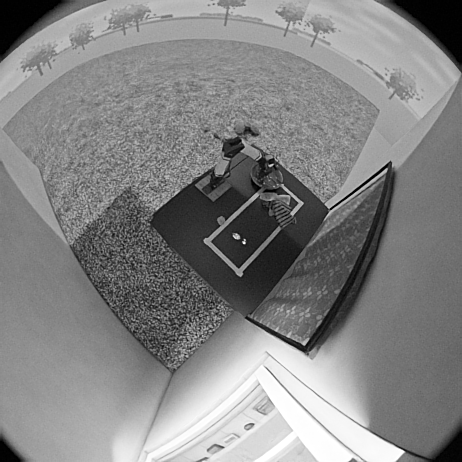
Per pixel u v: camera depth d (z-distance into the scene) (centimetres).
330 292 58.0
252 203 131.5
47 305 80.3
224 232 122.8
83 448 22.2
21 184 115.5
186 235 119.0
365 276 47.9
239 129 253.2
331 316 41.4
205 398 67.0
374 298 37.5
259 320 94.9
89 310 130.1
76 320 102.0
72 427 28.7
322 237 112.1
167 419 68.2
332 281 61.6
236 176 136.4
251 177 137.9
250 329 104.2
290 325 62.4
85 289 150.5
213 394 65.8
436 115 31.3
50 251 127.0
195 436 44.5
